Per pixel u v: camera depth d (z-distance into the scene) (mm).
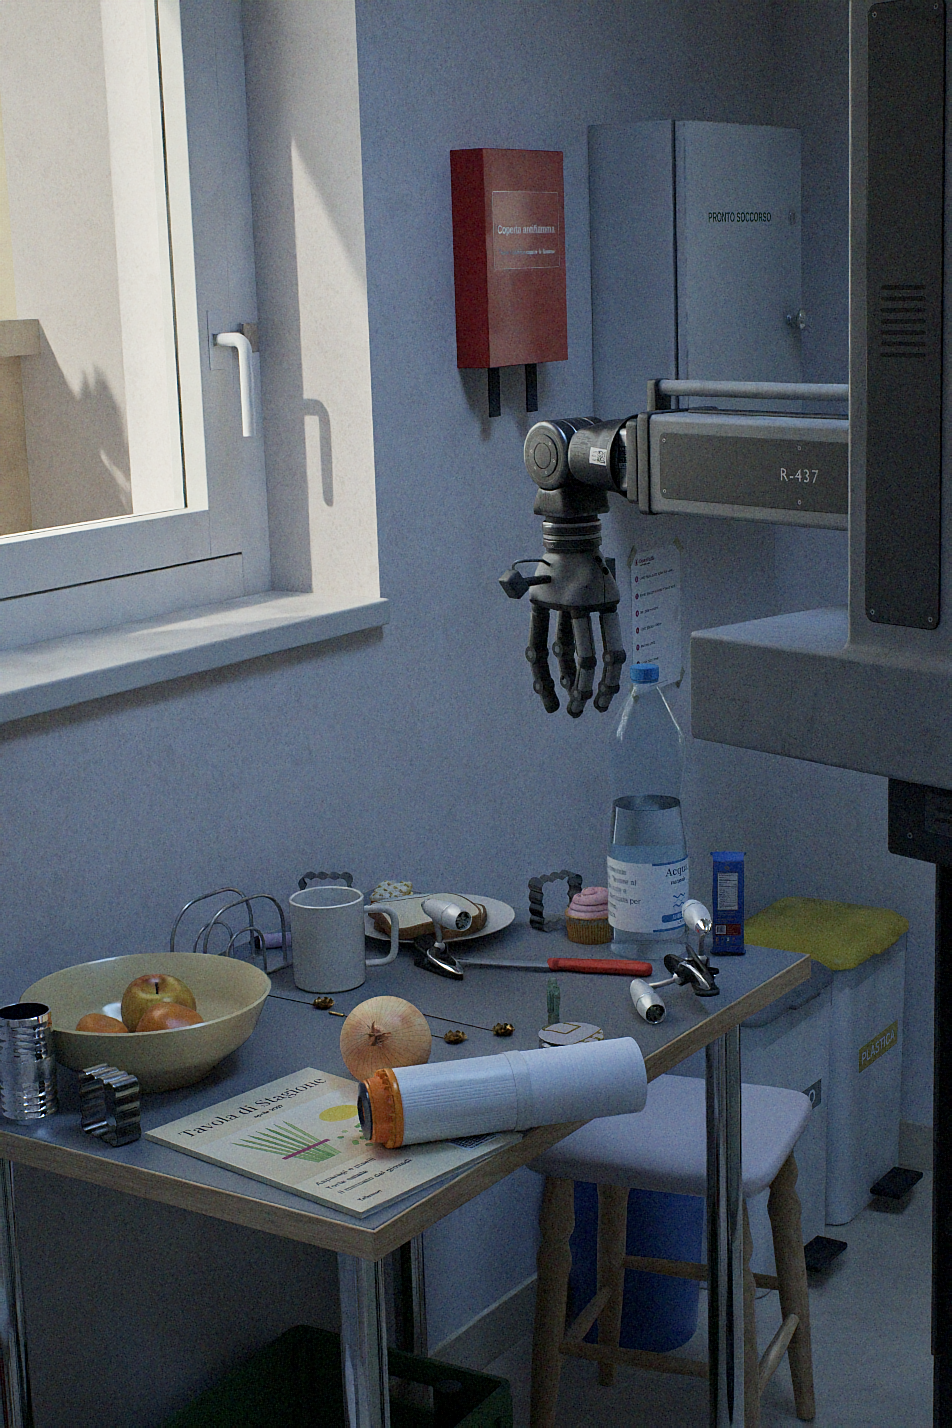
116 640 2432
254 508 2736
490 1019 2210
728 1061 2368
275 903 2377
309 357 2678
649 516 3227
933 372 1557
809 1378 2846
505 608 2923
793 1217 2781
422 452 2734
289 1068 2093
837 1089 3376
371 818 2710
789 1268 2801
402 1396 2721
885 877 3580
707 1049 2377
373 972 2370
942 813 1641
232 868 2494
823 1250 3249
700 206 2964
